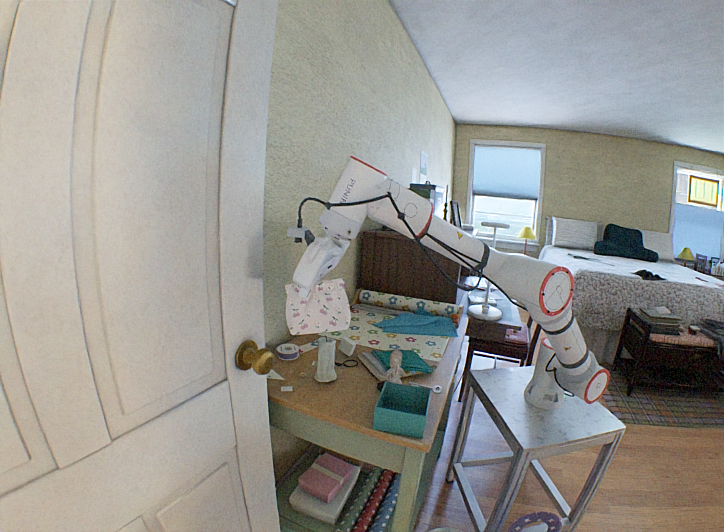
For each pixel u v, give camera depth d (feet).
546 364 3.086
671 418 4.836
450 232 2.464
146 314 1.333
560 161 13.183
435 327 4.100
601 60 5.997
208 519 1.698
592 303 7.642
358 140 4.865
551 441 2.543
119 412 1.209
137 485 1.240
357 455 2.306
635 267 8.755
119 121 1.093
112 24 0.942
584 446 2.552
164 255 1.402
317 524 2.948
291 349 3.152
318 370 2.733
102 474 1.071
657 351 5.647
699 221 10.554
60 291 0.950
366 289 5.270
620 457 4.203
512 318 4.681
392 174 6.566
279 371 2.852
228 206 1.732
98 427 1.084
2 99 0.646
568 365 2.539
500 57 7.216
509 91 9.552
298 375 2.813
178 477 1.489
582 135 12.556
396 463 2.173
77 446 0.979
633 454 4.186
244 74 1.664
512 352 5.839
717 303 5.953
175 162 1.387
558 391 3.059
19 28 0.615
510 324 4.430
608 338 7.597
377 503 3.181
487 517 3.540
